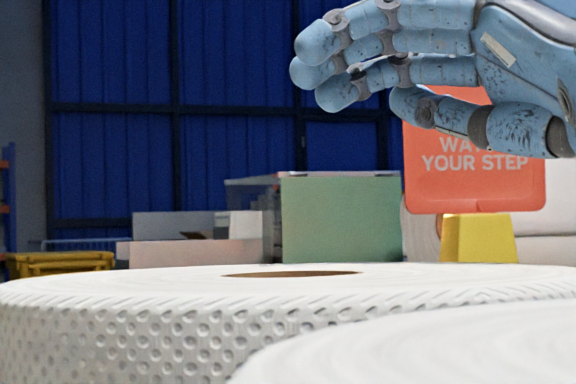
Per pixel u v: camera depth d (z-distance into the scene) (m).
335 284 0.279
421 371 0.114
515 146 0.402
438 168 1.743
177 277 0.352
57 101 8.836
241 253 2.730
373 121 9.919
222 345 0.247
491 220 1.707
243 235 2.740
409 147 1.733
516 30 0.375
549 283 0.276
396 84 0.440
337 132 9.792
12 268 5.150
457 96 1.752
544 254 2.168
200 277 0.346
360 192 2.697
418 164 1.738
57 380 0.267
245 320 0.246
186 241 2.675
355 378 0.110
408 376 0.110
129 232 9.020
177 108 9.183
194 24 9.317
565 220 2.176
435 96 0.439
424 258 2.402
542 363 0.120
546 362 0.122
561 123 0.386
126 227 9.027
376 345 0.139
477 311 0.186
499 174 1.760
